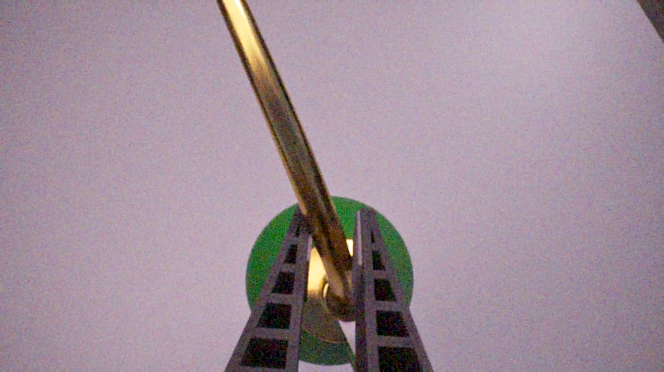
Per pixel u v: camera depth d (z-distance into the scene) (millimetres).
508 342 533
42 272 532
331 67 610
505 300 545
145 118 583
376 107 598
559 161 590
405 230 561
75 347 513
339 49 617
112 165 567
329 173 575
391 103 600
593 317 544
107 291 530
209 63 605
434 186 576
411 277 235
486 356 529
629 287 554
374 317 118
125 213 553
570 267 557
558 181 584
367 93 603
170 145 576
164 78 598
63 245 541
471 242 560
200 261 543
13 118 577
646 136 605
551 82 618
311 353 222
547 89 615
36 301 523
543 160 590
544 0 650
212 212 557
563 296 548
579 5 651
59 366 507
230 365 104
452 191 575
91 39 608
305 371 518
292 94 598
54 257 537
